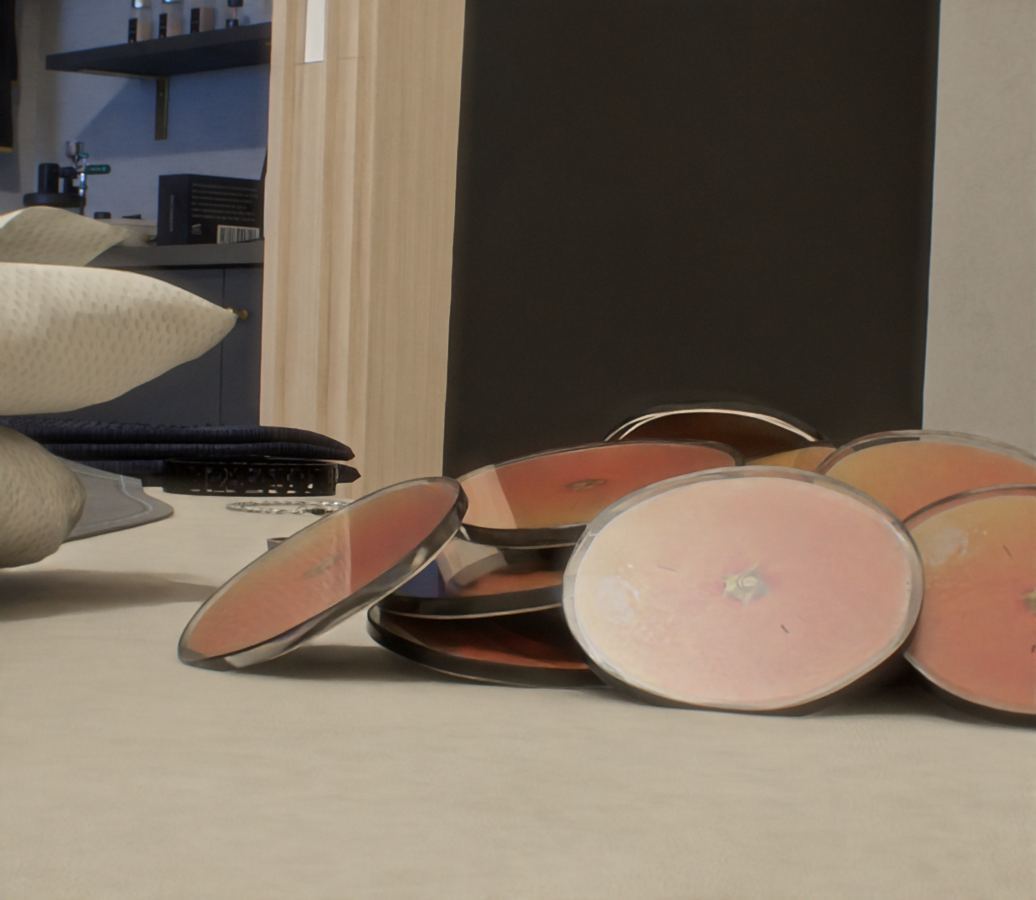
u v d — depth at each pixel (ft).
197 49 11.605
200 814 0.925
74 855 0.846
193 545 2.230
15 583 1.798
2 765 0.992
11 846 0.851
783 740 1.156
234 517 2.651
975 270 6.598
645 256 1.858
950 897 0.883
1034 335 6.458
